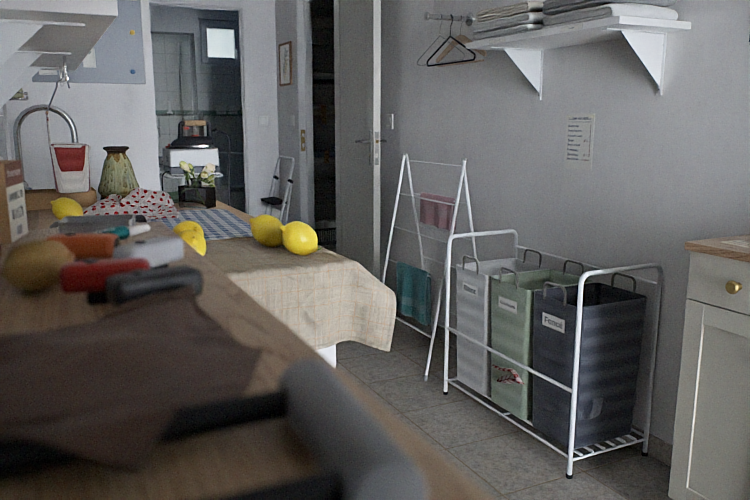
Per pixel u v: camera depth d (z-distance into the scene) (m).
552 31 2.213
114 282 0.483
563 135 2.637
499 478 2.219
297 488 0.234
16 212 0.830
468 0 3.128
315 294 1.220
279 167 5.832
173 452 0.300
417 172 3.690
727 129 2.007
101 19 1.045
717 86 2.024
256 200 5.792
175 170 3.662
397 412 2.718
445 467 0.287
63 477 0.279
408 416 2.682
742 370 1.660
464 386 2.981
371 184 3.838
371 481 0.231
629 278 2.397
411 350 3.445
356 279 1.254
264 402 0.308
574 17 2.152
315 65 5.825
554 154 2.692
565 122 2.621
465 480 0.276
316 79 5.488
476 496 0.265
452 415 2.690
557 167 2.683
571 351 2.191
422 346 3.506
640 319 2.267
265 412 0.307
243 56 5.541
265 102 5.690
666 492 2.135
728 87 1.992
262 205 5.834
